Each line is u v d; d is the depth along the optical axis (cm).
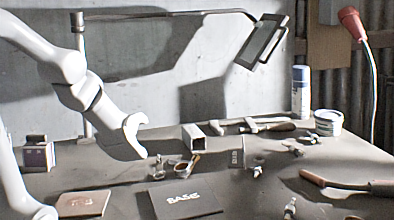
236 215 84.7
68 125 139.9
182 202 88.9
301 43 158.2
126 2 136.9
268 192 93.3
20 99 134.3
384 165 105.7
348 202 88.7
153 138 128.7
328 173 101.8
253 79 154.5
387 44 168.0
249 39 137.9
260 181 98.5
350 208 86.5
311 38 156.7
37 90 135.1
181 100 148.6
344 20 144.3
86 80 76.2
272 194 92.4
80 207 89.1
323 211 85.5
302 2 166.4
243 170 104.4
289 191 93.6
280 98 159.0
